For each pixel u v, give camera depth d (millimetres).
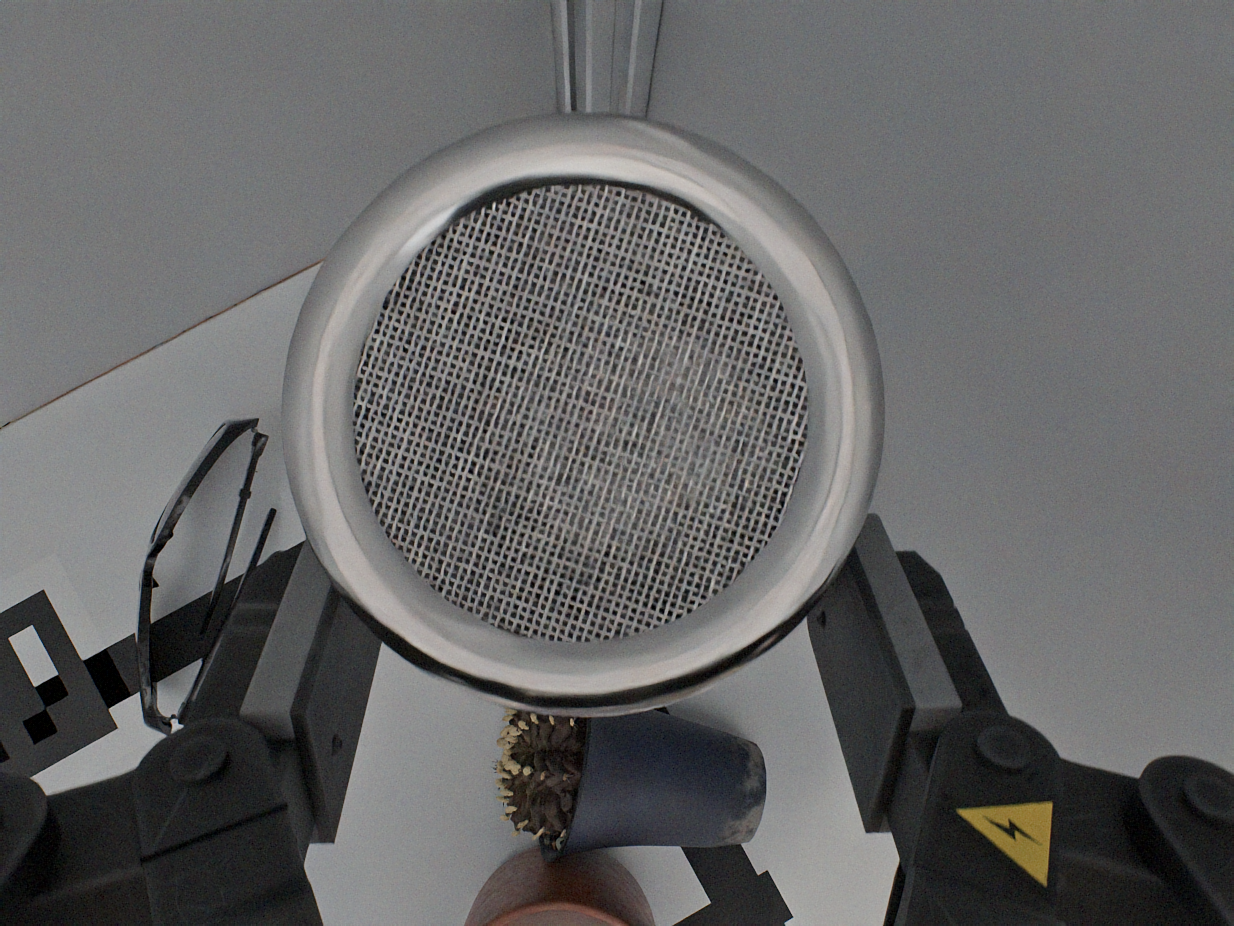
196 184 339
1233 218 143
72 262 344
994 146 191
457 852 447
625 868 431
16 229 307
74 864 86
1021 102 176
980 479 282
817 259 106
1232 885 83
